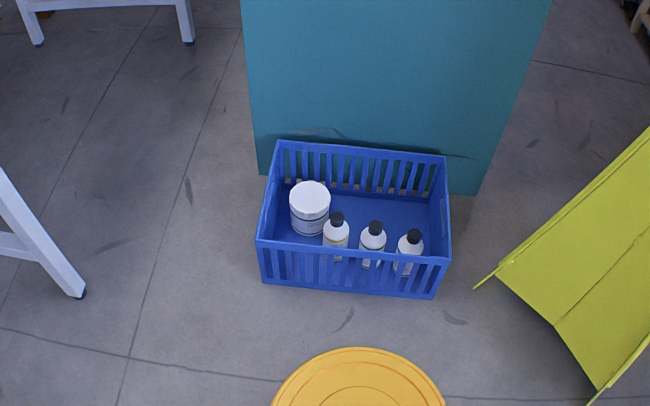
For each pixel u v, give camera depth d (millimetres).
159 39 1690
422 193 1284
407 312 1083
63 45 1694
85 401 931
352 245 1180
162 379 975
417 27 884
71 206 1236
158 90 1515
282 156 1170
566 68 1659
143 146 1367
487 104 1016
